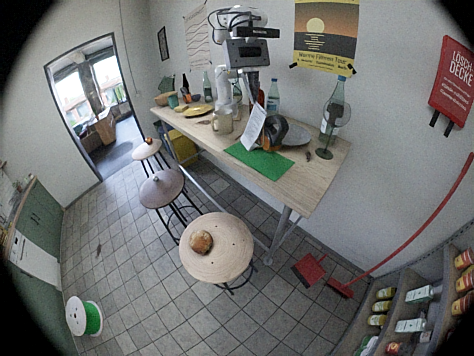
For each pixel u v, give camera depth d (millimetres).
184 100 1107
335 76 481
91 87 2997
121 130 3589
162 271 1010
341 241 946
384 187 541
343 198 777
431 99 202
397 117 367
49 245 625
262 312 801
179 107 922
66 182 1269
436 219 318
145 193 759
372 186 595
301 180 424
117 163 2239
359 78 411
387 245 621
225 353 548
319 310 753
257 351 563
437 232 314
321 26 373
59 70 1573
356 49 345
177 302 828
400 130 379
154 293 850
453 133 175
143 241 1205
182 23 865
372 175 573
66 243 936
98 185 1801
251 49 321
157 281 935
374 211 636
